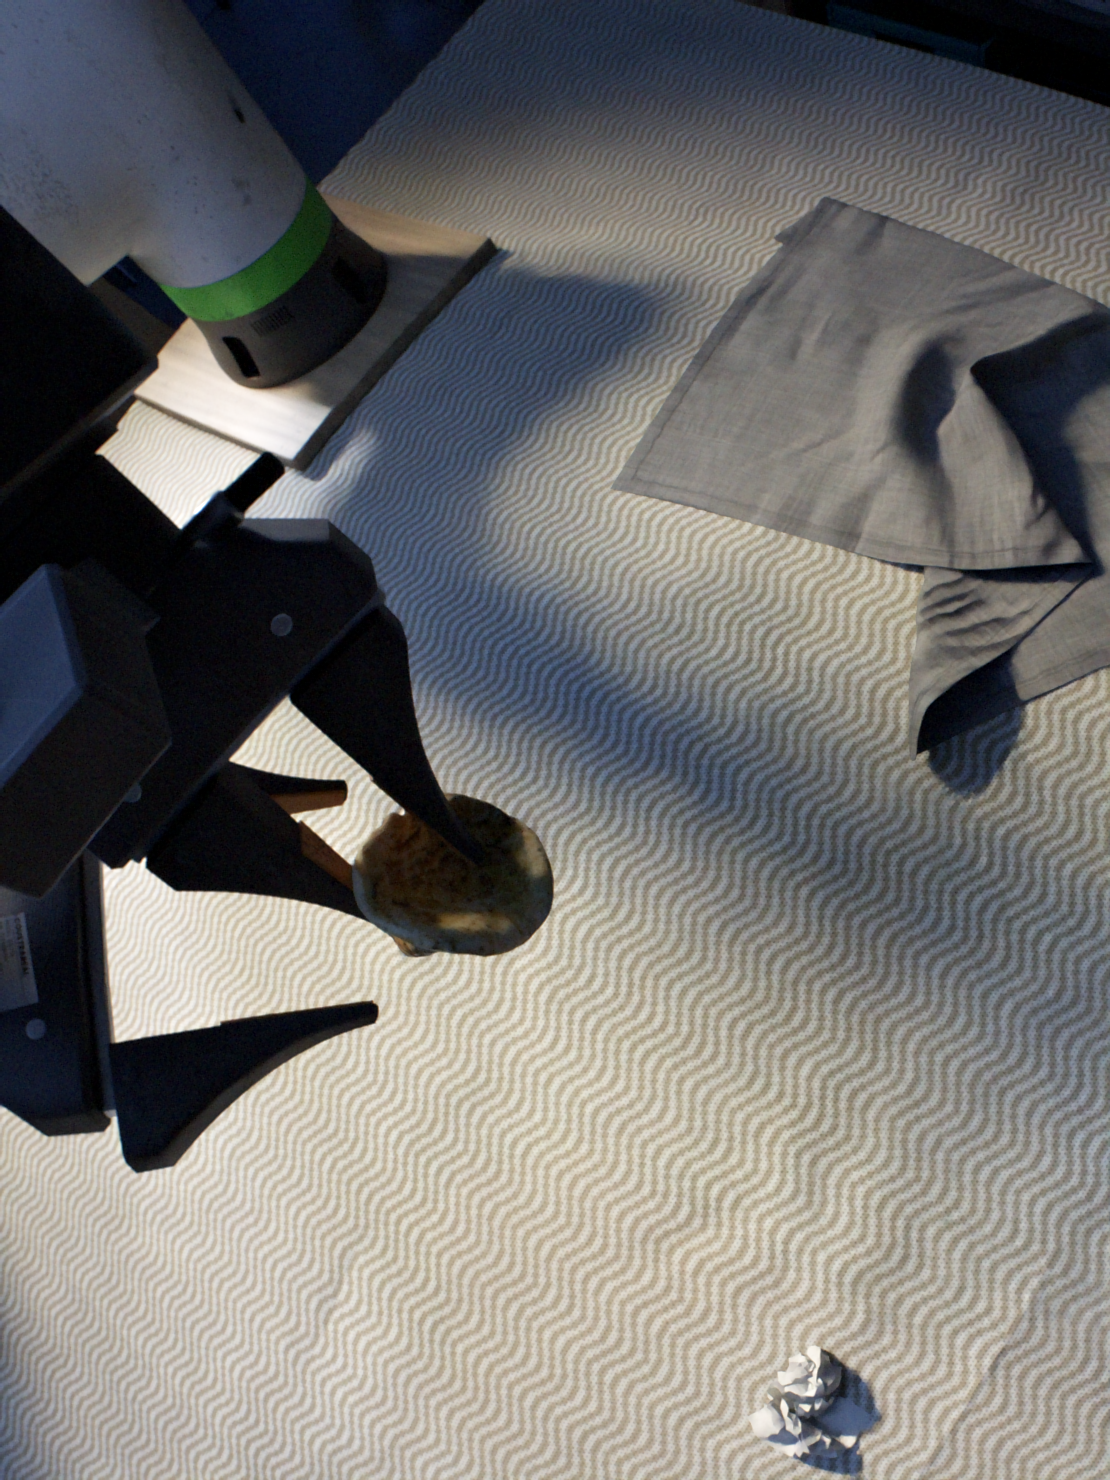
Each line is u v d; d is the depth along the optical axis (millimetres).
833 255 621
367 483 615
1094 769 559
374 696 244
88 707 127
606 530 595
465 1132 546
